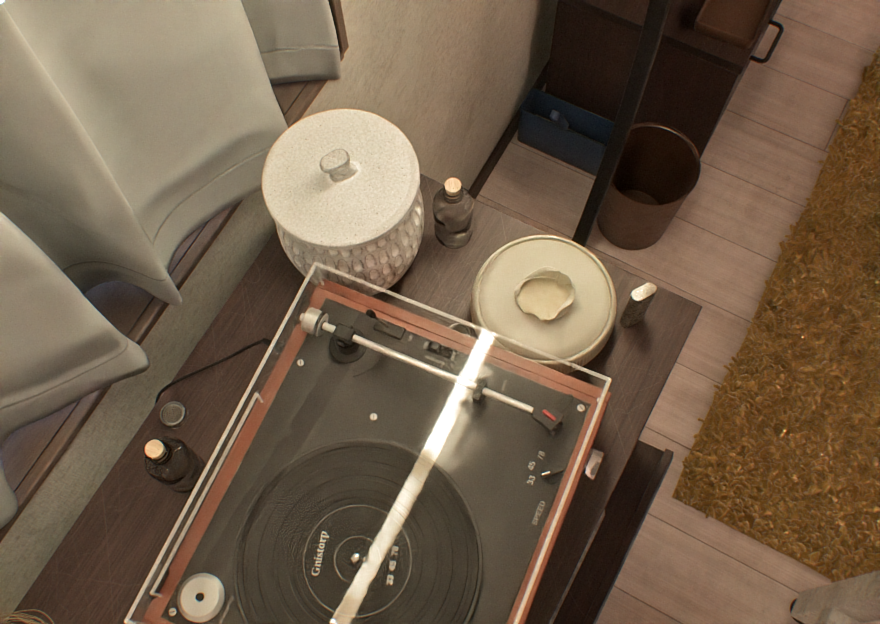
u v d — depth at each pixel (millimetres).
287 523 751
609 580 1211
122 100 746
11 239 624
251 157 902
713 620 1640
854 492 1693
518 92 1923
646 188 1947
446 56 1400
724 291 1876
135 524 853
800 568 1668
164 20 704
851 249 1881
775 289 1845
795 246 1902
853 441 1738
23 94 603
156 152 815
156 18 699
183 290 975
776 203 1947
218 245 1001
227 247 1023
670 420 1779
